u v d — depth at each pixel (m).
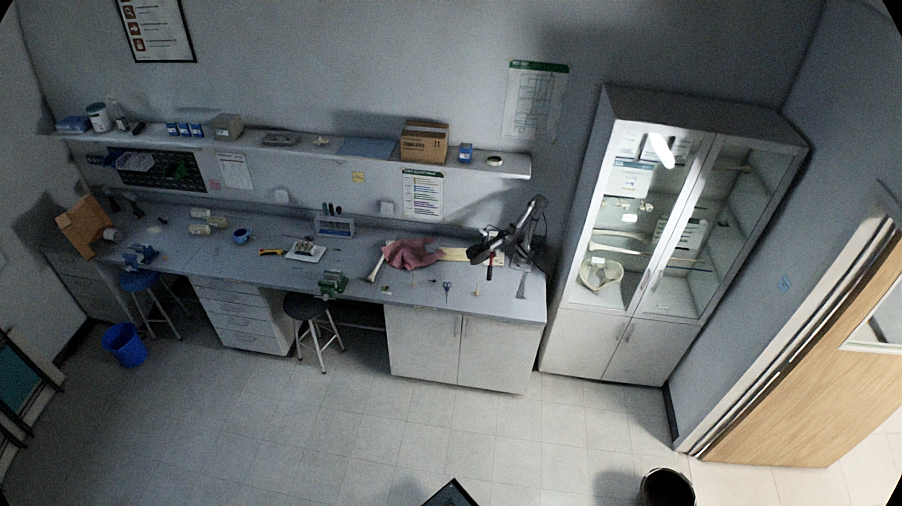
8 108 2.357
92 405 2.830
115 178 3.058
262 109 2.506
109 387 2.950
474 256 2.369
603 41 1.986
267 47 2.246
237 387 3.027
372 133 2.508
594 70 2.083
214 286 2.615
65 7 2.183
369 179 2.729
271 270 2.623
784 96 1.983
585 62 2.065
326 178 2.775
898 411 2.874
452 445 2.778
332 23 2.119
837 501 2.420
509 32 2.030
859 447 2.693
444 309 2.443
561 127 2.309
